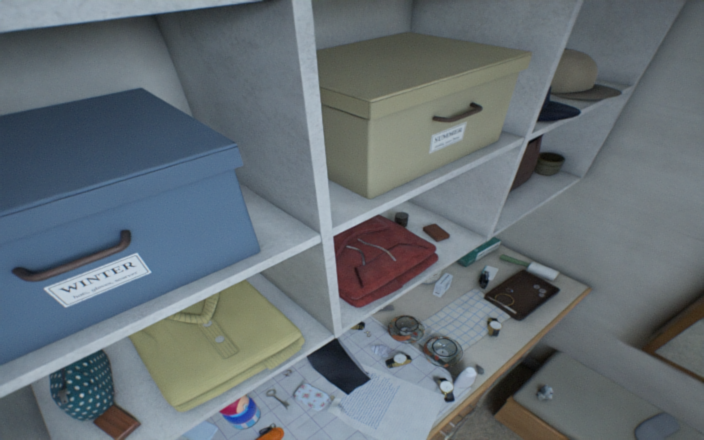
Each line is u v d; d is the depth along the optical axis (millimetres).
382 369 1255
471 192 978
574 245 1480
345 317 831
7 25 226
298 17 331
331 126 573
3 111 490
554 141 1264
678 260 1234
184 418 662
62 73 504
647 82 1026
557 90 973
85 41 499
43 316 383
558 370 1659
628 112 1097
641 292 1391
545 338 1907
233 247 484
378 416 1132
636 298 1420
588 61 945
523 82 724
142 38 536
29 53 472
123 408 678
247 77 444
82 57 507
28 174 344
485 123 698
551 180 1255
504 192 904
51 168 352
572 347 1808
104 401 651
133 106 476
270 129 477
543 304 1447
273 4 339
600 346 1680
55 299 379
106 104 484
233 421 1051
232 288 831
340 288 839
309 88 384
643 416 1495
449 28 766
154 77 576
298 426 1114
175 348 718
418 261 904
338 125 559
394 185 634
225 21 409
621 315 1509
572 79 949
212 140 391
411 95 514
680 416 1591
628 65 1005
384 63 600
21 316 369
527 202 1159
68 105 485
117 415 653
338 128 564
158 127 421
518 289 1514
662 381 1552
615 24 976
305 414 1142
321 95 536
